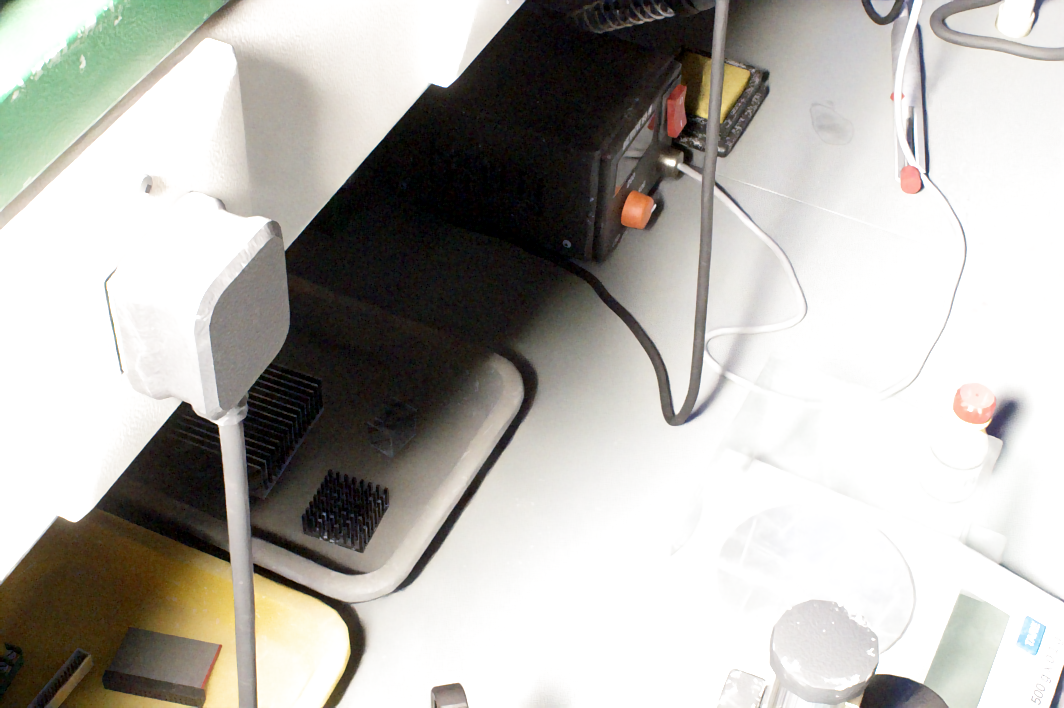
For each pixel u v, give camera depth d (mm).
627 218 963
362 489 834
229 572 766
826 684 416
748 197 1034
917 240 1014
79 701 747
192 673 756
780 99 1110
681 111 982
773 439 890
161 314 341
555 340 935
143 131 336
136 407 372
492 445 835
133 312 341
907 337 952
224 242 345
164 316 341
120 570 792
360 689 765
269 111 401
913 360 938
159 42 339
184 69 351
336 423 877
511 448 876
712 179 748
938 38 1175
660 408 902
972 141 1089
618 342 937
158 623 780
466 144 945
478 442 831
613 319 950
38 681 753
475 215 981
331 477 837
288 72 403
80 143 328
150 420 380
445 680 771
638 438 886
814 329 952
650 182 1005
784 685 422
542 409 897
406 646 784
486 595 807
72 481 356
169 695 745
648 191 1008
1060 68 1158
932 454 844
